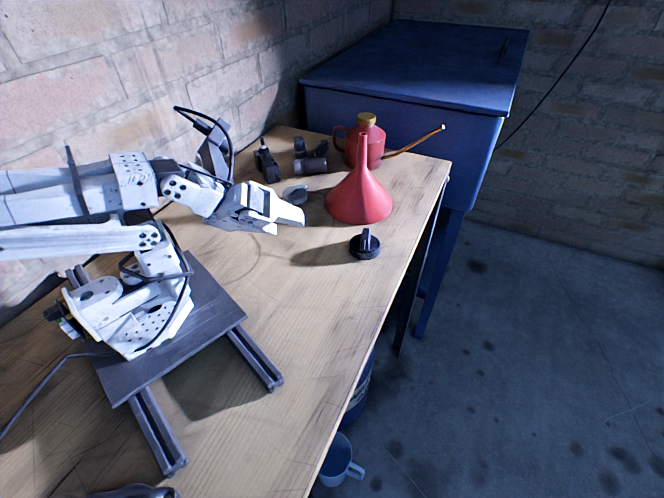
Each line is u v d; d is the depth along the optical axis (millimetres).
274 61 787
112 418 352
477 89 761
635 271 1552
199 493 305
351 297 463
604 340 1300
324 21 934
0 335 425
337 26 1003
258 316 442
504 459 1016
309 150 761
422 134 784
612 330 1331
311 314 443
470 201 841
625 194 1420
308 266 505
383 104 779
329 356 400
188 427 345
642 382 1181
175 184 307
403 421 1096
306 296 465
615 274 1540
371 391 1166
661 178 1328
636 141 1289
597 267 1572
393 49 1003
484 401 1139
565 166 1451
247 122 765
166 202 624
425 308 1176
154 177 291
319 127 894
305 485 309
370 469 1001
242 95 725
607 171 1395
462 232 1756
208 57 612
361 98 793
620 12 1094
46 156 430
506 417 1102
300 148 718
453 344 1293
